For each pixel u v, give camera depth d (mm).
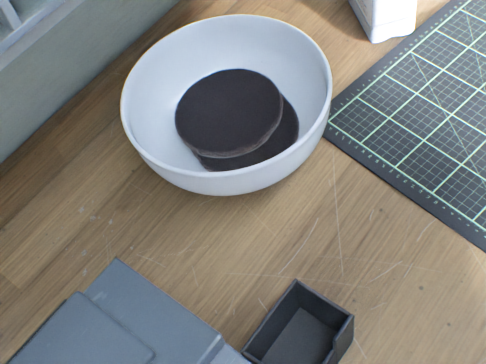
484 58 715
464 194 617
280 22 668
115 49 730
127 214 670
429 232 604
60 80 682
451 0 779
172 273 620
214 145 640
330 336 545
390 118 686
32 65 641
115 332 470
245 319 581
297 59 686
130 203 678
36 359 467
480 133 656
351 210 631
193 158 674
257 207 650
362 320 563
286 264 607
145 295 496
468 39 736
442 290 568
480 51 722
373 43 762
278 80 709
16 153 666
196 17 789
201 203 664
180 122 668
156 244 643
